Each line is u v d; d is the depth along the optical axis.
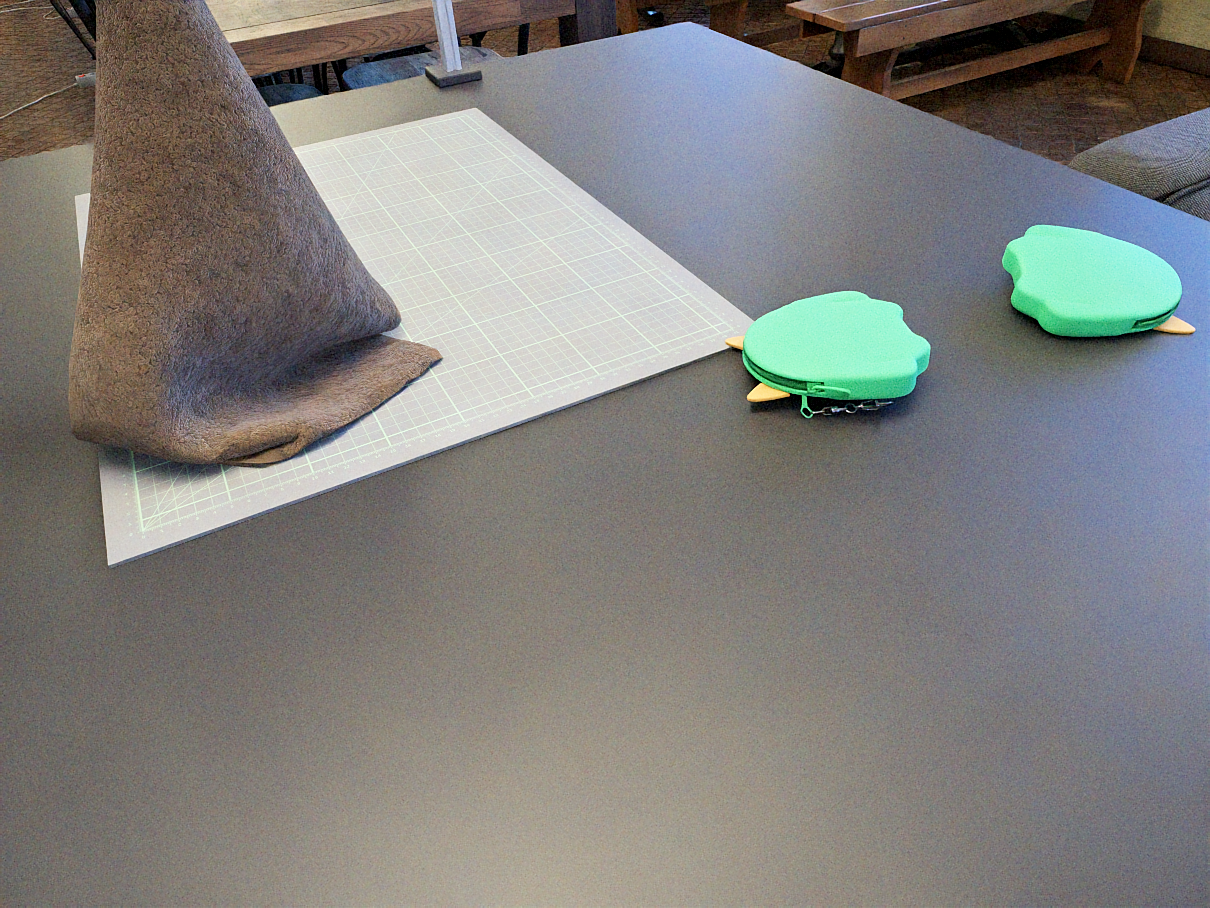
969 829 0.342
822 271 0.690
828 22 2.502
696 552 0.464
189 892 0.340
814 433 0.535
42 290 0.741
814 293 0.664
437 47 4.131
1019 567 0.444
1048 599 0.427
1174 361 0.572
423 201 0.832
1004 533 0.462
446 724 0.392
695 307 0.653
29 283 0.752
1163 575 0.434
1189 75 3.252
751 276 0.690
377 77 2.254
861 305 0.595
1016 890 0.324
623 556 0.465
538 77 1.120
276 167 0.508
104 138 0.464
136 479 0.534
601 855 0.342
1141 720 0.374
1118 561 0.443
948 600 0.430
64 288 0.741
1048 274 0.614
